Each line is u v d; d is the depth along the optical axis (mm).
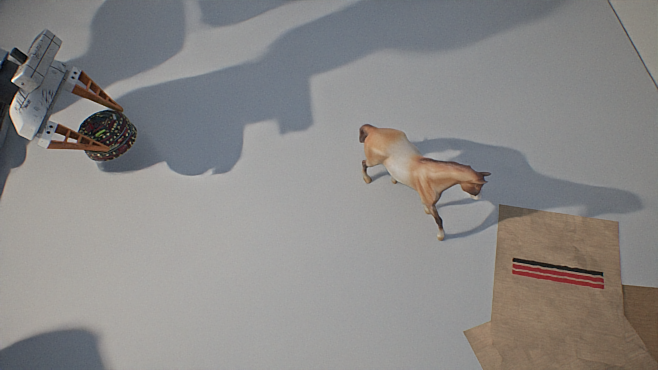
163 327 731
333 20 1048
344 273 752
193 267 777
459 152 851
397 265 752
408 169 702
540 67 935
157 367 702
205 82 984
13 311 763
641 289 705
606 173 807
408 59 973
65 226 835
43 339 736
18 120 691
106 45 1062
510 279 726
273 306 734
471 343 684
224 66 1003
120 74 1013
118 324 739
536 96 900
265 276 760
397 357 683
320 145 882
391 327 705
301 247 780
